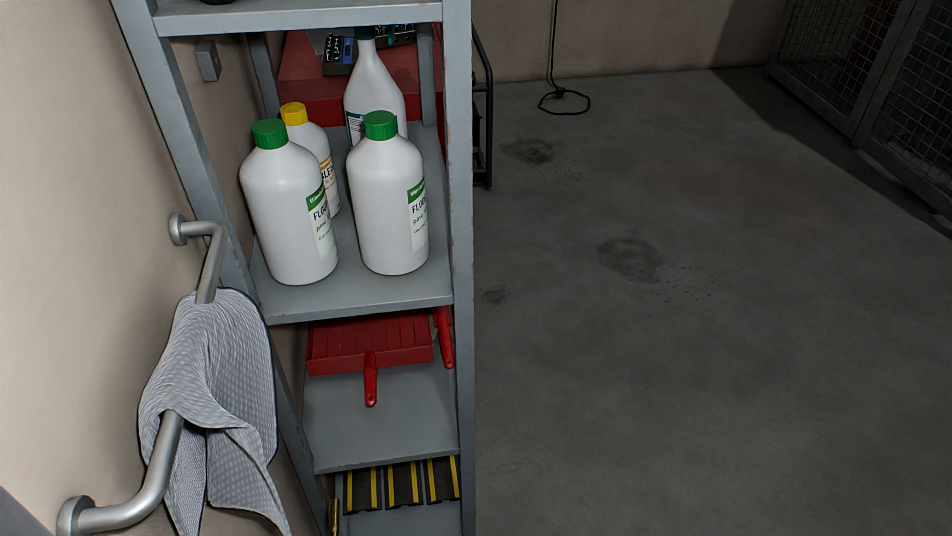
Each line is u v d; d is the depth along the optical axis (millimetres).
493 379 1790
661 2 3169
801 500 1511
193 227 631
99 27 515
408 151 744
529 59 3259
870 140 2661
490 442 1631
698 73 3414
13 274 369
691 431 1660
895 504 1504
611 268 2165
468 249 753
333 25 550
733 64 3481
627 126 2949
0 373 348
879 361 1848
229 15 531
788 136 2882
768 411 1710
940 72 2292
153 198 590
